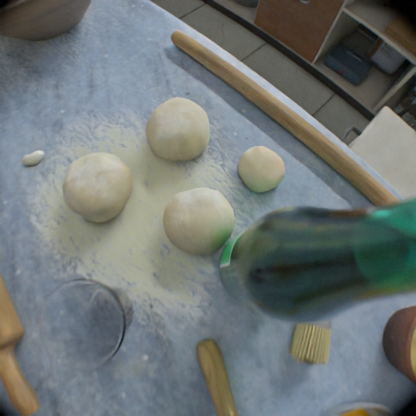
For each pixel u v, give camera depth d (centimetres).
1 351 23.3
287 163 35.2
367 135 68.0
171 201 29.2
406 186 64.2
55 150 34.7
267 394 27.3
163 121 30.5
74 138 35.2
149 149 35.1
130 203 32.8
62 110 36.5
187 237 27.5
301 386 27.6
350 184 34.7
